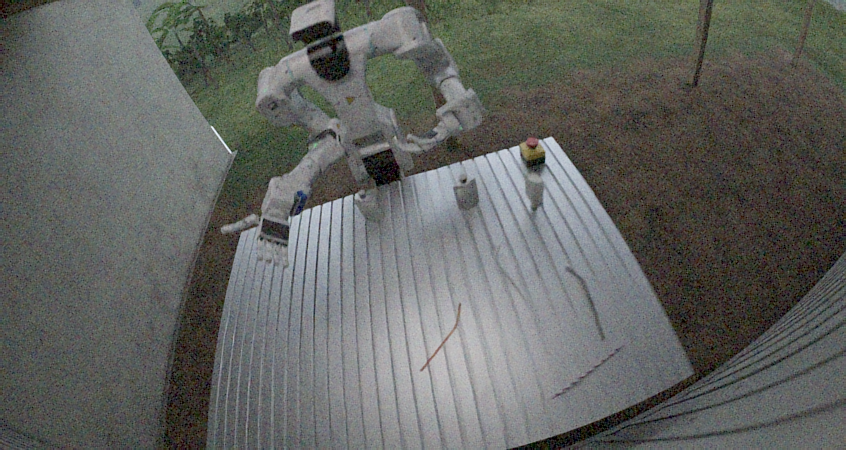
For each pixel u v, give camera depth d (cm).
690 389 86.1
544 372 60.5
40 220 95.2
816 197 118.6
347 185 241.1
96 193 144.7
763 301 103.7
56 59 104.6
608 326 62.5
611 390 53.5
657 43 290.8
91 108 143.2
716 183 156.5
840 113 146.4
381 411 64.0
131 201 178.4
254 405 68.5
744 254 122.9
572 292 70.4
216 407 69.4
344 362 72.9
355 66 81.4
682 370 50.2
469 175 104.5
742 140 170.4
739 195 145.2
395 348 72.6
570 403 54.6
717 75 228.7
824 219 107.7
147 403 135.5
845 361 12.0
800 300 91.2
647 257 143.6
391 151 111.3
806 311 56.6
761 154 157.0
